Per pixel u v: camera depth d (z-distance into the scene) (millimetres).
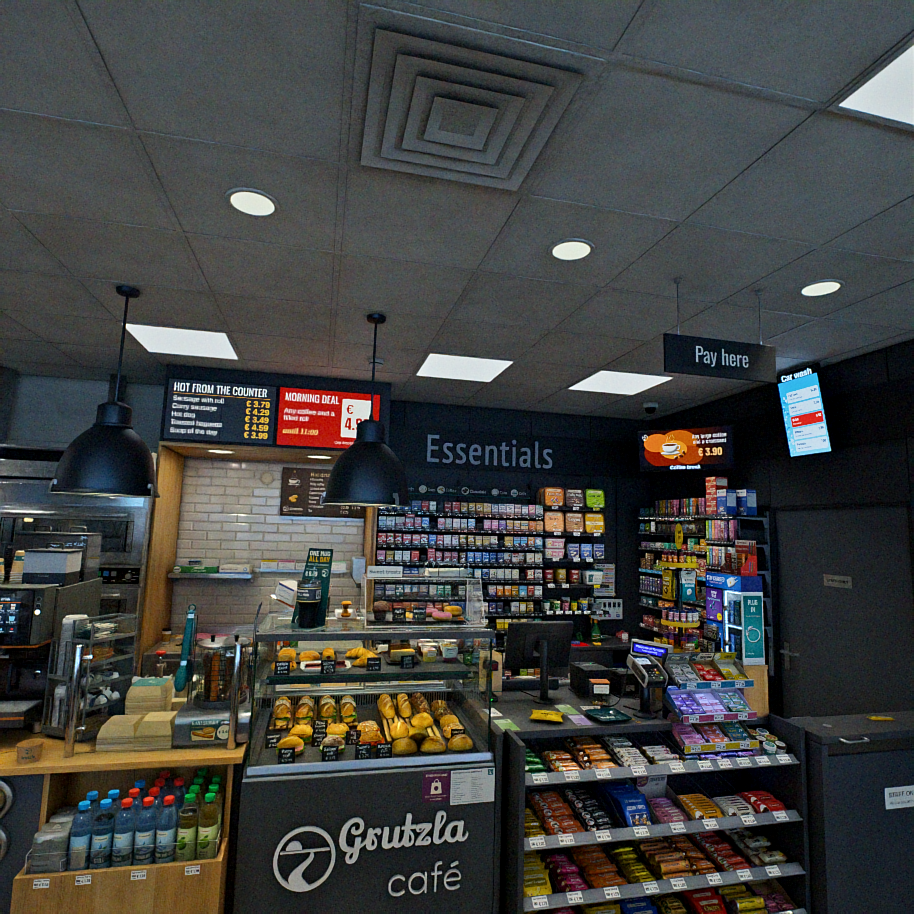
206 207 2040
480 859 2315
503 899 2352
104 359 4055
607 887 2319
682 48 1308
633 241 2193
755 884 2675
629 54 1330
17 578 2447
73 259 2481
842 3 1181
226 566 4507
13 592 2218
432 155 1704
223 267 2523
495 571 4752
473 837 2319
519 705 2848
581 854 2542
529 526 4866
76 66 1409
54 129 1643
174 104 1533
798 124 1537
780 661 3925
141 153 1738
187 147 1711
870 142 1597
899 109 1461
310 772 2232
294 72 1413
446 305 2886
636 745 2635
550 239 2197
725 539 4088
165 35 1312
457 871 2273
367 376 4318
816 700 3630
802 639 3765
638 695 3080
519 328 3176
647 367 3863
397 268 2486
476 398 4946
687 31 1262
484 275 2529
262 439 4209
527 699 2952
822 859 2461
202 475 4785
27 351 3907
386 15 1237
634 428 5631
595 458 5473
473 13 1235
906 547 3128
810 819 2533
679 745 2593
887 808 2554
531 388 4537
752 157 1680
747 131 1572
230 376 4221
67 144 1709
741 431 4385
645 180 1809
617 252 2283
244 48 1344
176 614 4620
